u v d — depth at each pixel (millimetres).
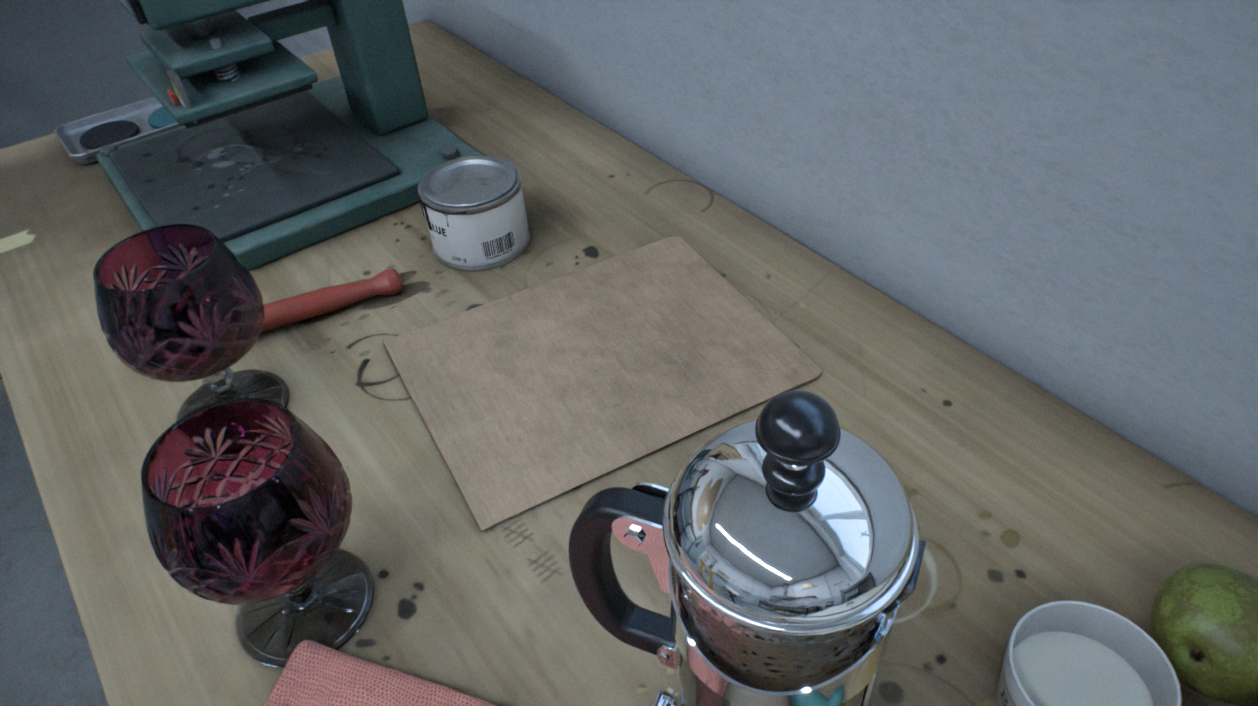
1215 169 434
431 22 1100
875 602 268
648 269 692
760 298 663
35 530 1671
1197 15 410
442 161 795
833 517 266
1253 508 499
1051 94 485
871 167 618
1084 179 492
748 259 701
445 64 1004
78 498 547
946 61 530
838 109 618
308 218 734
